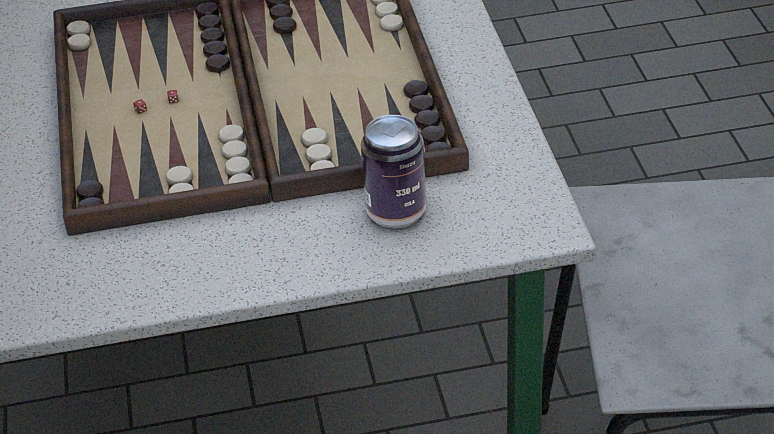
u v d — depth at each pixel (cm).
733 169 281.1
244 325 255.9
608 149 287.7
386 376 245.1
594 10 325.0
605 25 320.4
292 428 237.5
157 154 170.9
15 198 167.4
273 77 181.4
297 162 168.4
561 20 322.7
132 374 248.5
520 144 170.2
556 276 261.2
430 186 165.3
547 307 255.5
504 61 182.9
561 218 160.0
